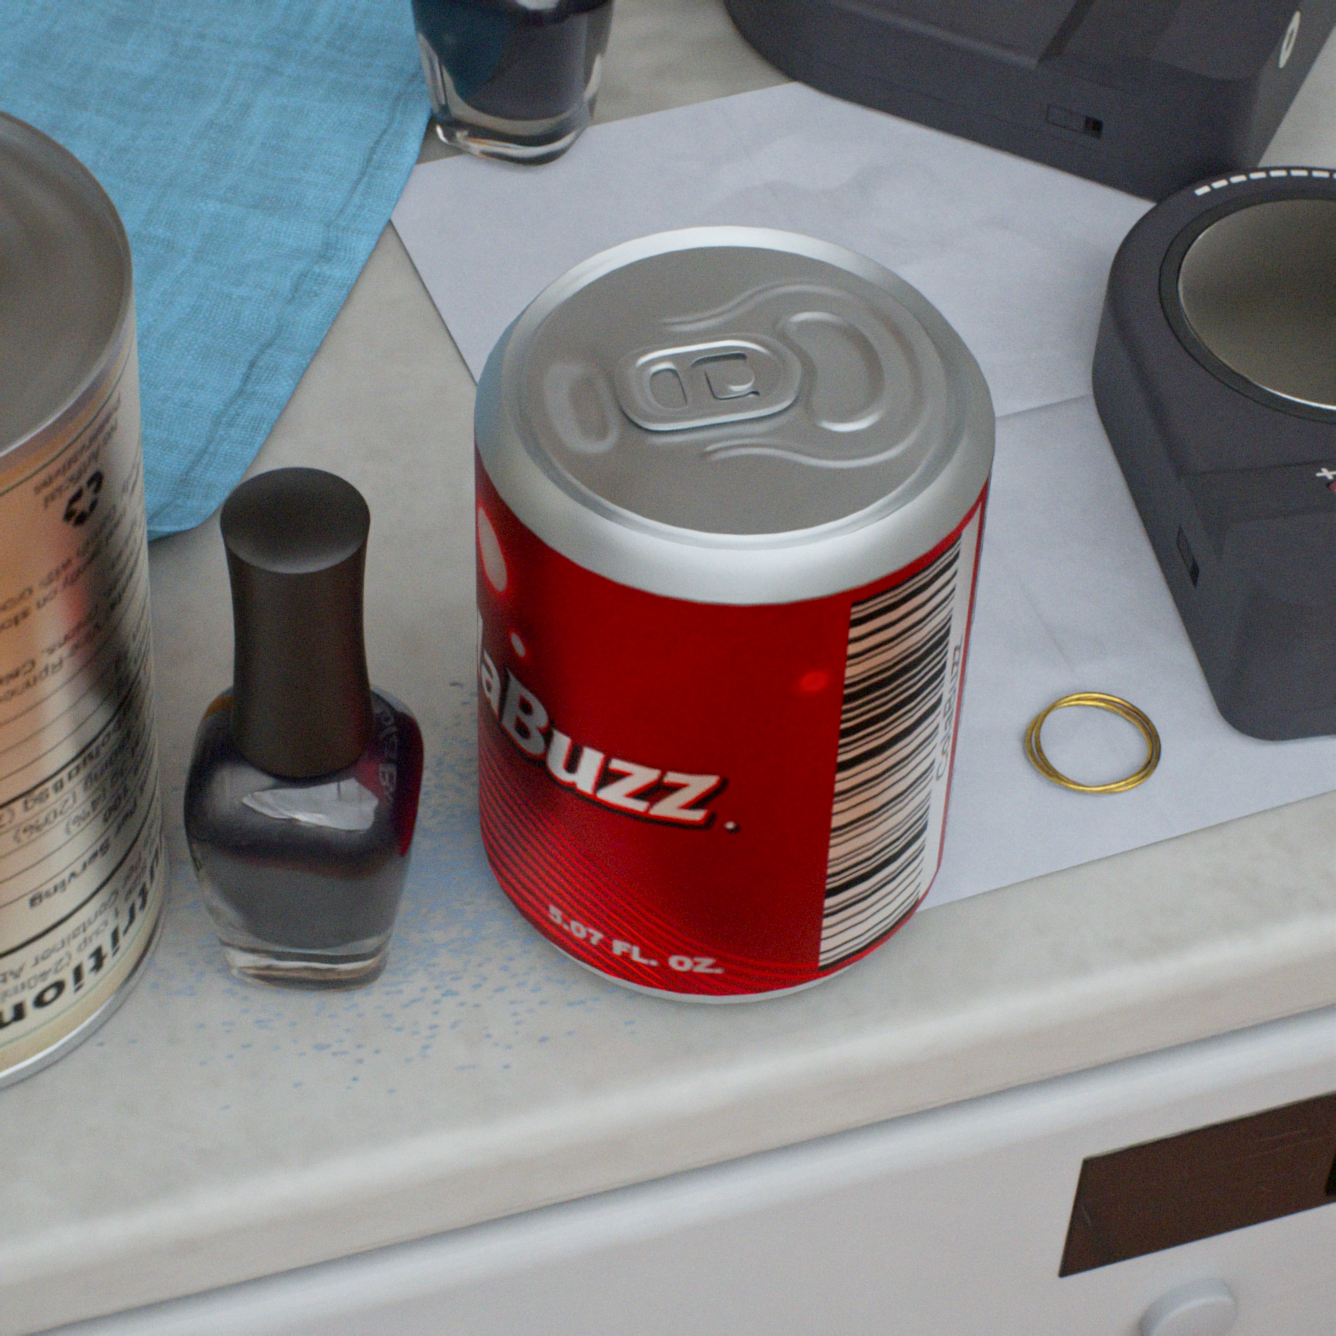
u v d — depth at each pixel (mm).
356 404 623
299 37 683
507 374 498
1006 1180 573
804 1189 558
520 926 552
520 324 503
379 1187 526
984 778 574
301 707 502
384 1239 535
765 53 683
